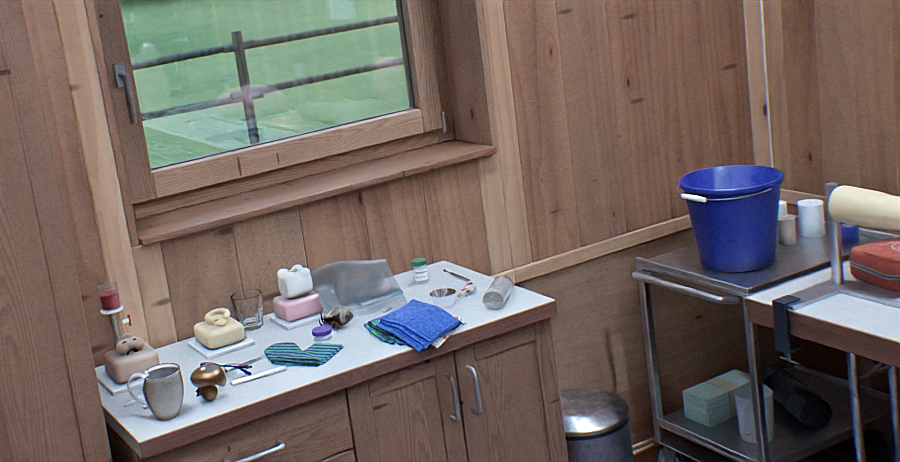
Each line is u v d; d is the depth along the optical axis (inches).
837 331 118.73
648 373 149.58
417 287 129.07
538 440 121.84
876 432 156.36
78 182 117.05
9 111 95.41
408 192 135.10
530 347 120.01
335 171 138.00
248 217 124.98
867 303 122.66
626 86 148.24
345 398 110.19
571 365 149.30
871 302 122.79
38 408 99.37
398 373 112.62
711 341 160.08
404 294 127.40
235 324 118.49
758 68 158.25
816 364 162.95
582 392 139.89
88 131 116.92
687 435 145.98
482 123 140.57
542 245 145.00
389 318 114.61
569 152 145.28
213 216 124.90
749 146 159.19
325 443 109.73
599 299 150.22
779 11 154.88
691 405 149.02
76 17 115.11
